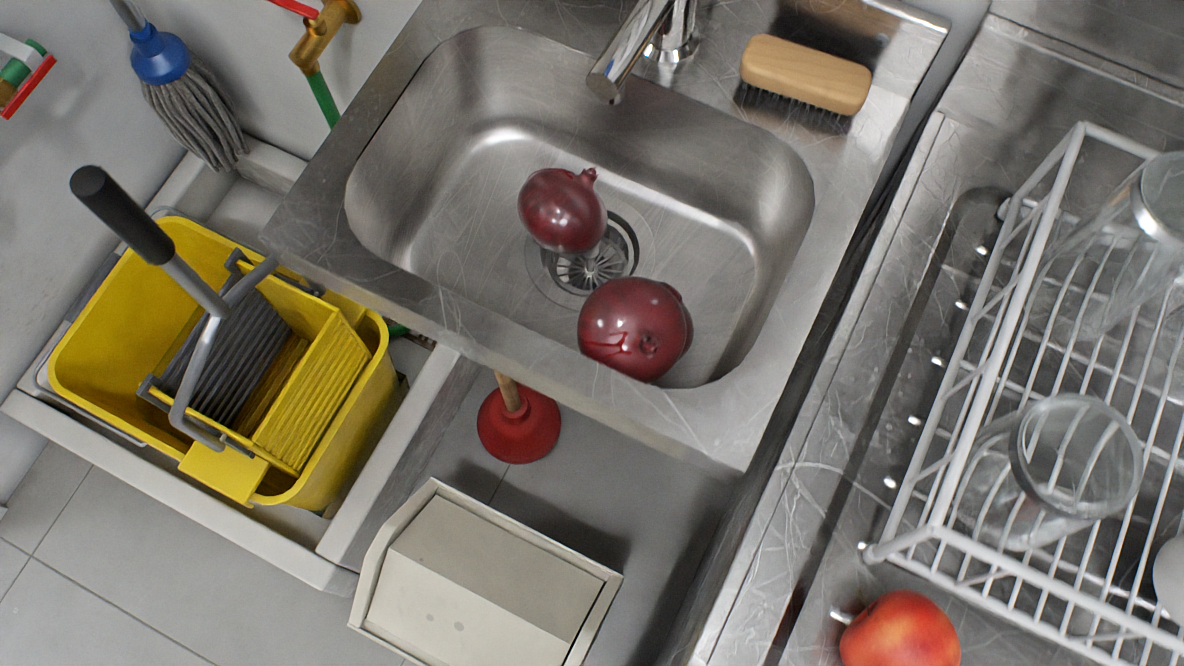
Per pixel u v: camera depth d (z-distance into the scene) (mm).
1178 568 531
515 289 786
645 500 1455
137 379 1369
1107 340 638
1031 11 588
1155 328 607
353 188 691
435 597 1046
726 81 705
